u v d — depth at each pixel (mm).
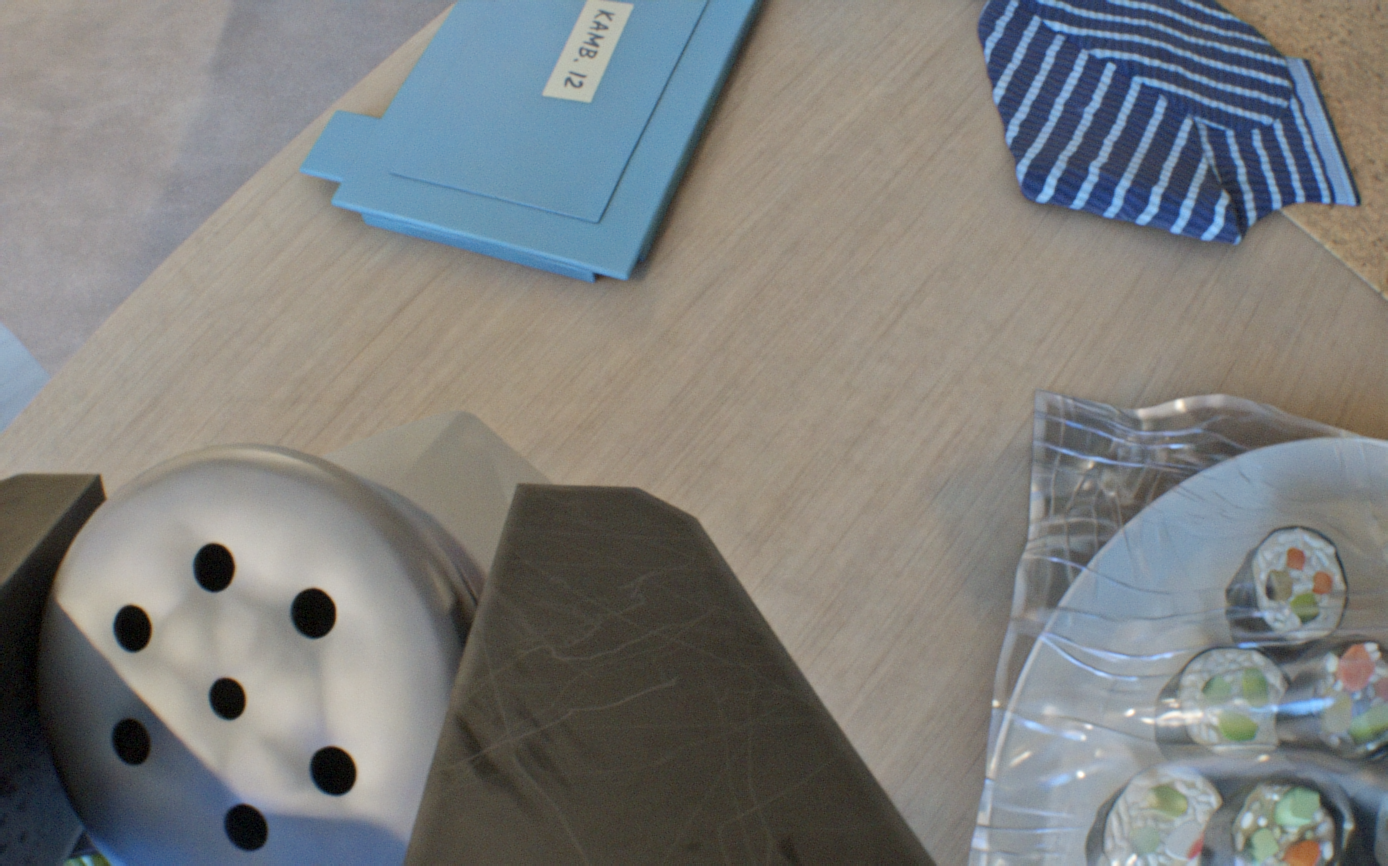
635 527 90
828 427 422
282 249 468
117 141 1521
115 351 448
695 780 64
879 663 380
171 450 425
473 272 459
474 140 475
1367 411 417
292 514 83
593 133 474
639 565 85
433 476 113
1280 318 438
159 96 1558
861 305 445
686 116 478
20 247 1439
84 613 81
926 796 358
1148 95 482
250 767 79
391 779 79
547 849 59
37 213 1467
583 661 75
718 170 478
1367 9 524
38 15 1686
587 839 60
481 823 60
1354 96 493
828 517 405
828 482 412
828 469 414
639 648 76
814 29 516
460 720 69
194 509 83
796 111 492
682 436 422
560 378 435
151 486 83
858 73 502
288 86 1546
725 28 502
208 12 1640
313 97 1532
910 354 435
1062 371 429
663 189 460
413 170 469
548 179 463
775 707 71
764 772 65
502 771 64
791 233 462
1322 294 443
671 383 432
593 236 450
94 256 1422
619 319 446
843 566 397
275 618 81
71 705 80
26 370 515
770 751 67
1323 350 430
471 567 98
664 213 466
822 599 392
